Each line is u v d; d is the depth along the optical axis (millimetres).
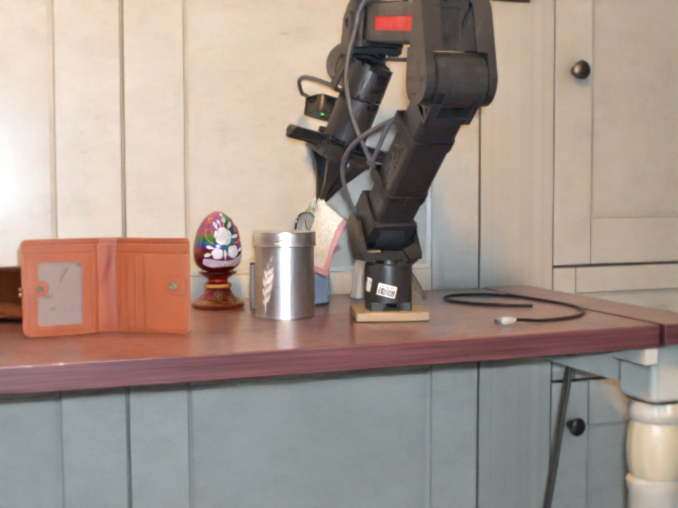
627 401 1756
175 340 1095
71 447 1425
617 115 1719
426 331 1156
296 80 1515
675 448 1256
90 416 1432
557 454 1476
